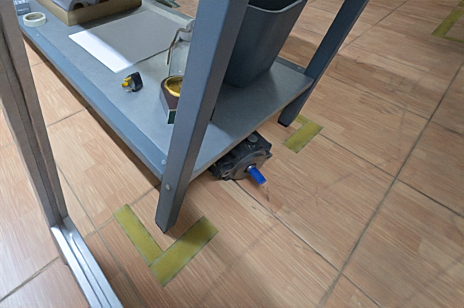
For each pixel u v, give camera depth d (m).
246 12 0.612
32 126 0.309
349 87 1.091
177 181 0.483
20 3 1.107
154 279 0.566
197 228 0.647
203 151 0.567
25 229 0.646
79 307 0.528
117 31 1.005
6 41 0.235
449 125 0.922
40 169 0.361
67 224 0.448
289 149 0.839
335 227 0.651
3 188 0.732
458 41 1.398
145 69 0.812
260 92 0.725
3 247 0.614
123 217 0.668
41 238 0.630
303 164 0.795
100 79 0.771
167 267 0.582
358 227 0.651
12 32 0.229
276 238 0.631
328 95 1.050
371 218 0.668
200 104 0.356
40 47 0.933
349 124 0.925
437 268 0.582
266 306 0.530
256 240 0.627
